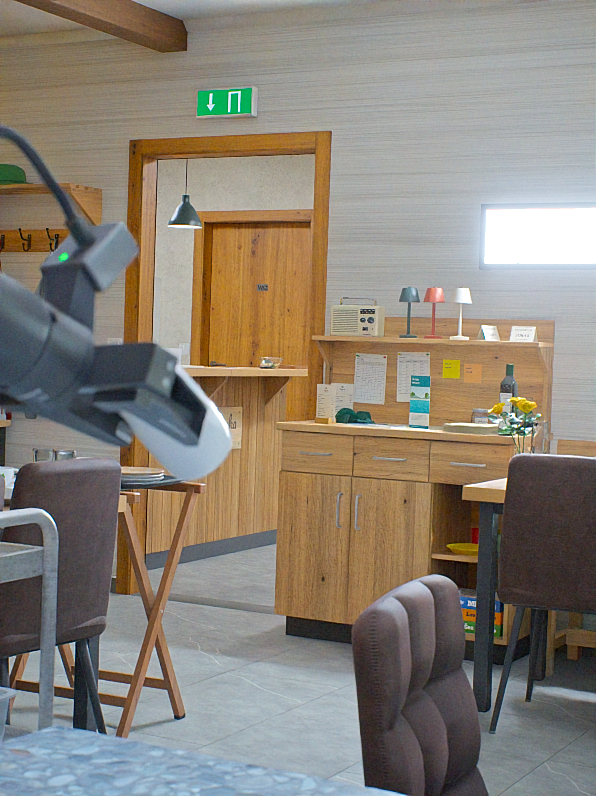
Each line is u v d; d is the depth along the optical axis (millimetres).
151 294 6821
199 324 10201
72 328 826
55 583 2460
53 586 2457
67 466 3592
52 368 812
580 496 4389
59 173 6948
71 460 3625
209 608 6509
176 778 1286
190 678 5129
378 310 6007
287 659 5498
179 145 6604
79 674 4065
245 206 10025
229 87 6493
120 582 6794
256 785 1273
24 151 814
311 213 9767
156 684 4530
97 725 3835
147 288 6789
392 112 6116
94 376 827
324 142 6253
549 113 5791
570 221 5679
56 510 3583
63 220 6941
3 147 7108
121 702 4281
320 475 5802
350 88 6208
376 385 6138
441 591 1908
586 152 5722
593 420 5724
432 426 5957
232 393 8195
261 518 8557
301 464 5843
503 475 5436
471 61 5945
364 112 6178
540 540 4465
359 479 5720
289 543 5874
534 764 4197
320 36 6273
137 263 6723
